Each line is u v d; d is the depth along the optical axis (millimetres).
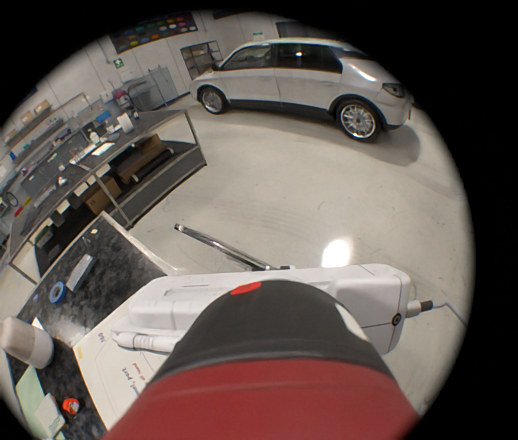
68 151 3844
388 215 1636
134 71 4177
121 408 578
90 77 3477
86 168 1849
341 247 1610
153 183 2307
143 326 134
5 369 1751
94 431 538
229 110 3823
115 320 774
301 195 2015
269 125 3027
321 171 2148
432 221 1447
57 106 3362
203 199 2320
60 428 540
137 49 3725
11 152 2983
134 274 877
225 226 2027
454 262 1171
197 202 2318
